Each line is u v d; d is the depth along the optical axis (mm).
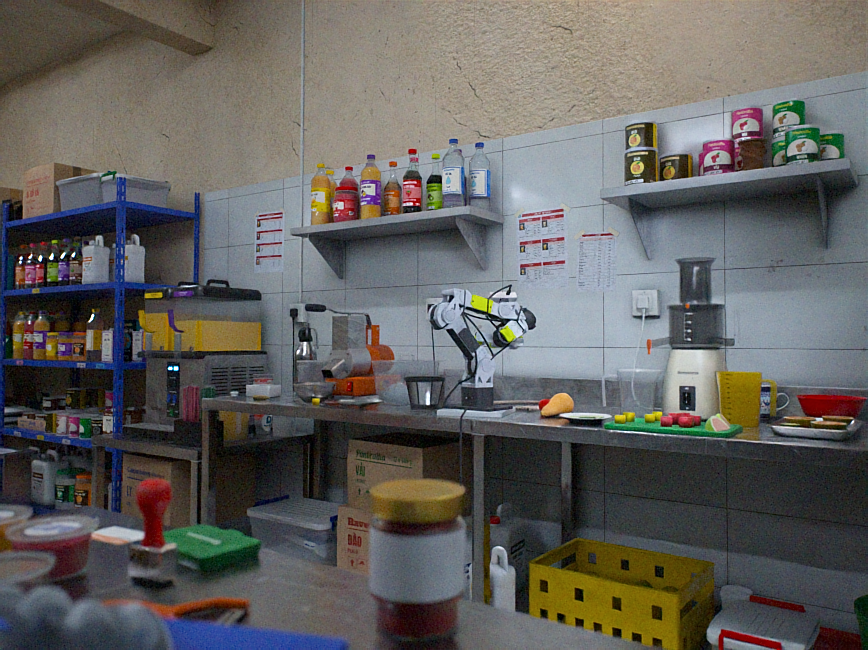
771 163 2173
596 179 2496
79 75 4510
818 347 2087
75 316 4389
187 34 3605
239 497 3233
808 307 2104
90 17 4044
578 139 2539
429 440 2572
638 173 2177
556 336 2568
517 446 2647
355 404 2324
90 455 4320
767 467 2157
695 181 2062
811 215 2106
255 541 722
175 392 3165
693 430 1663
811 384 2094
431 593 515
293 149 3379
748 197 2206
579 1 2555
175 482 2980
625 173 2218
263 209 3482
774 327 2156
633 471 2393
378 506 529
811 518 2085
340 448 3152
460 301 2098
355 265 3130
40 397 4684
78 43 4399
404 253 2975
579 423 1895
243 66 3602
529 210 2644
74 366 3575
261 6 3536
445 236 2858
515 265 2672
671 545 2314
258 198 3505
